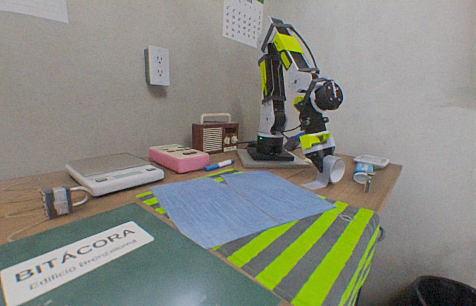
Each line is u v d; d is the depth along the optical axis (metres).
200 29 0.838
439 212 0.790
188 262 0.243
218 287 0.212
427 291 0.794
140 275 0.222
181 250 0.262
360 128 0.916
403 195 0.854
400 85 0.804
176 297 0.199
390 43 0.802
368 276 0.995
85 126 0.622
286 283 0.247
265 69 0.719
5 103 0.494
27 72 0.511
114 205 0.409
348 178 0.626
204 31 0.853
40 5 0.502
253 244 0.313
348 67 0.908
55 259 0.238
